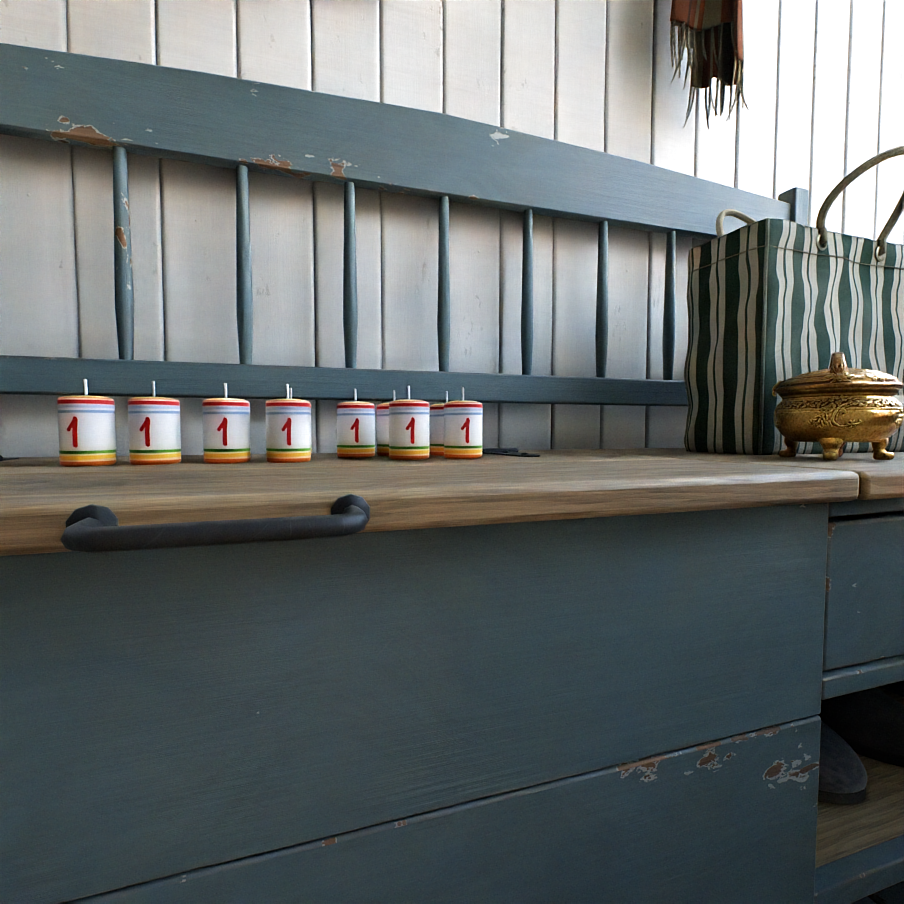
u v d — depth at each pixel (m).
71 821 0.255
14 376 0.550
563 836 0.349
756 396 0.617
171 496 0.243
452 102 0.742
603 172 0.769
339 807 0.298
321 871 0.296
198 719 0.272
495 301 0.778
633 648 0.361
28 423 0.598
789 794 0.417
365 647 0.299
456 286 0.757
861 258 0.668
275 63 0.663
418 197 0.732
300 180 0.680
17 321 0.590
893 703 0.638
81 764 0.255
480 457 0.542
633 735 0.364
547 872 0.346
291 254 0.681
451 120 0.690
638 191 0.791
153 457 0.449
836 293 0.652
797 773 0.419
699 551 0.375
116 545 0.199
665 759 0.374
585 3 0.802
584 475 0.353
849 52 0.989
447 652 0.315
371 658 0.300
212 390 0.613
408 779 0.311
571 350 0.824
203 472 0.377
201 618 0.270
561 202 0.749
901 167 1.050
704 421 0.688
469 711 0.322
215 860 0.278
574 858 0.353
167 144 0.585
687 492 0.333
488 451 0.672
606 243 0.781
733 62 0.833
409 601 0.306
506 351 0.788
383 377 0.678
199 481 0.312
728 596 0.387
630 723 0.363
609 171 0.773
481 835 0.329
